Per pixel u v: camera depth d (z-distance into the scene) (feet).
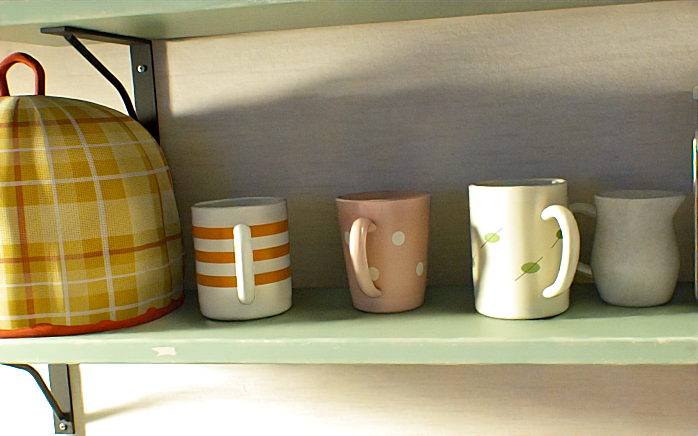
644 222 2.268
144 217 2.445
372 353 2.149
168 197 2.573
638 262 2.266
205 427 2.974
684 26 2.514
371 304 2.399
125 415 3.026
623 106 2.576
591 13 2.557
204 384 2.953
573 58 2.584
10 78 2.935
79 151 2.345
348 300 2.595
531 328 2.159
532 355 2.075
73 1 2.172
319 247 2.811
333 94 2.735
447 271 2.743
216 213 2.359
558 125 2.618
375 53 2.692
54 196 2.306
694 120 2.544
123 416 3.028
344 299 2.612
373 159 2.739
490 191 2.219
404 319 2.323
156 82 2.840
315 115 2.755
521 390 2.750
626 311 2.277
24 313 2.330
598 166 2.612
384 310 2.392
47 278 2.322
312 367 2.872
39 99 2.466
